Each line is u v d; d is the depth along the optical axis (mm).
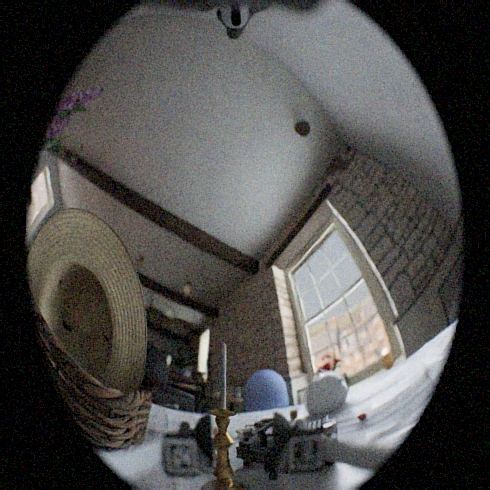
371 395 188
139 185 1741
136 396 88
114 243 162
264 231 2472
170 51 647
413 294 377
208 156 1665
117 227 2155
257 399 780
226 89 1149
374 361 652
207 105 1251
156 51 563
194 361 4327
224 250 2452
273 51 775
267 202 2133
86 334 106
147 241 2466
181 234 2143
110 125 956
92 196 1544
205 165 1737
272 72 1007
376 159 903
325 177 1750
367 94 400
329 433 95
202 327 5332
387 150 611
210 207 2142
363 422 97
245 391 900
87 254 112
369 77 254
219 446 94
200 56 813
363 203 1068
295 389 1087
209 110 1295
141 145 1371
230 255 2487
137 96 898
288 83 1081
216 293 3639
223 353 210
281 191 2022
